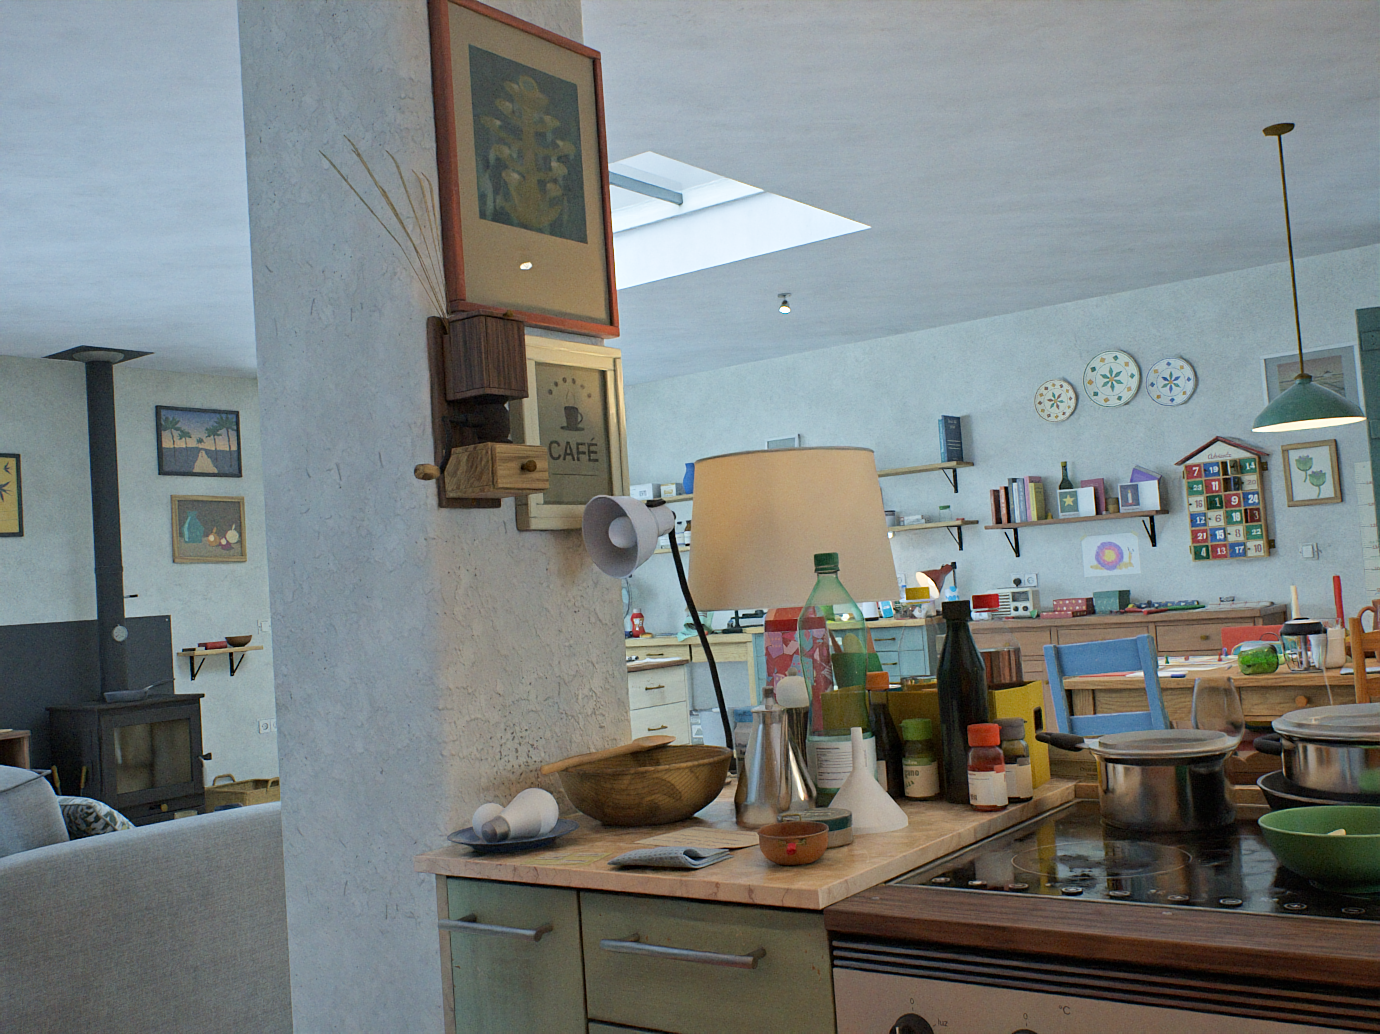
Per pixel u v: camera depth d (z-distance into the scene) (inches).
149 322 242.78
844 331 301.11
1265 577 262.81
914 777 69.46
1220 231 232.69
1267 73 156.91
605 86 146.12
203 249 198.16
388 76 71.69
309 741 75.41
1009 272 253.00
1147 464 276.32
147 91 138.45
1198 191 205.93
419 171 71.16
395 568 71.27
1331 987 41.70
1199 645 252.37
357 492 73.07
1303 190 209.77
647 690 252.78
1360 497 252.48
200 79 136.39
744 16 130.75
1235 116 171.61
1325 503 255.57
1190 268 261.10
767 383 330.92
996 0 131.28
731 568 79.43
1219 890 49.78
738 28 133.46
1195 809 60.57
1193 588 270.85
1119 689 173.89
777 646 82.66
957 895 51.80
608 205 81.70
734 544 79.54
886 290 261.05
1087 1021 45.52
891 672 279.61
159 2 118.96
